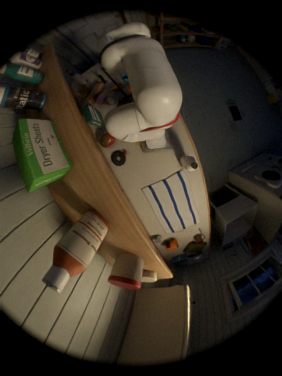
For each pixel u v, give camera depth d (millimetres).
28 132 104
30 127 108
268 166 563
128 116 171
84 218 210
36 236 174
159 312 221
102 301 217
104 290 265
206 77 685
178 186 705
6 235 86
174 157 637
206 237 847
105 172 209
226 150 1174
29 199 193
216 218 1063
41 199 235
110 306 221
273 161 465
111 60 69
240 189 1026
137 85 87
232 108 809
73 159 207
